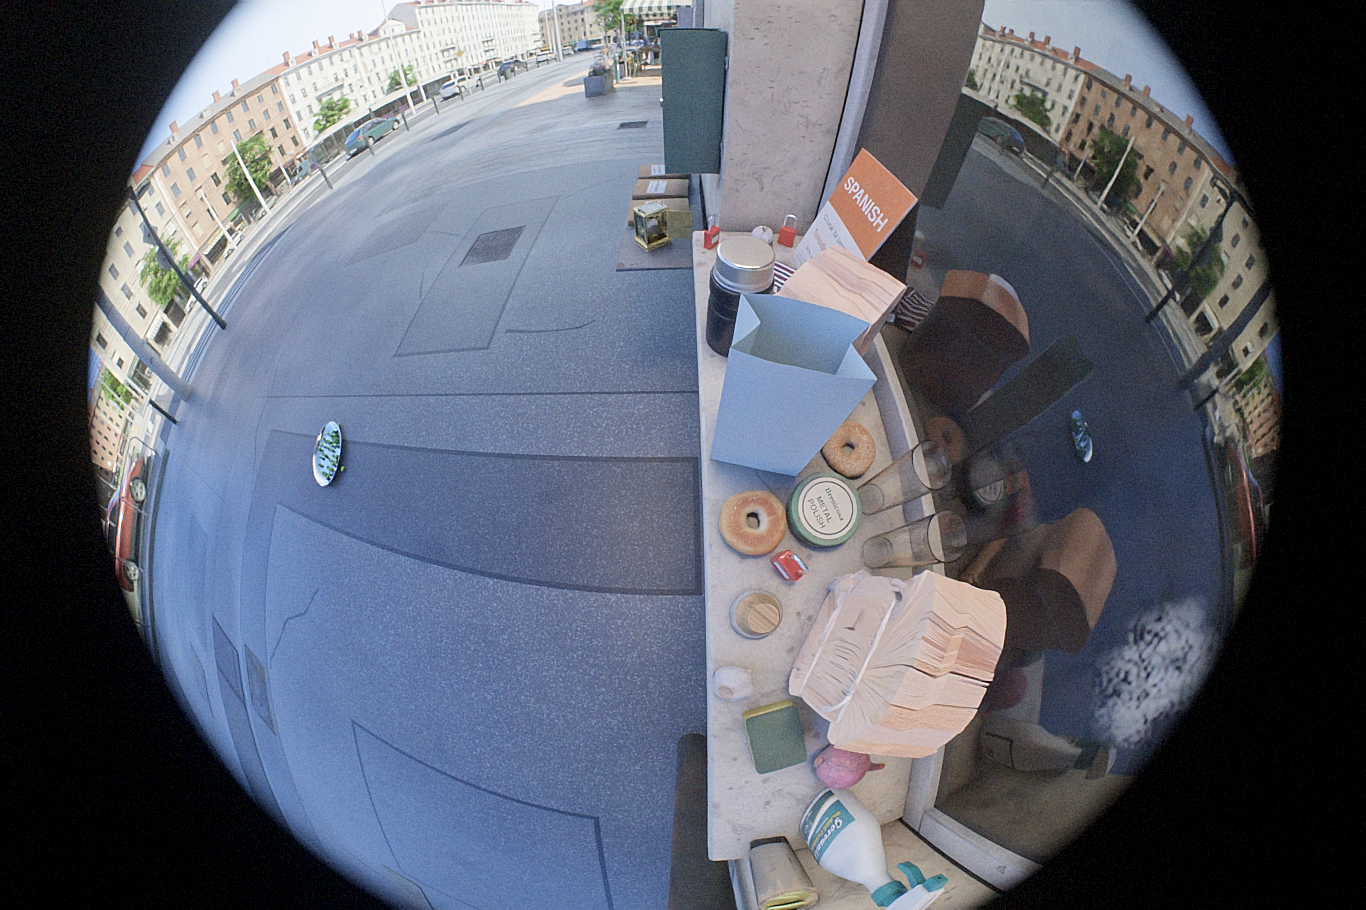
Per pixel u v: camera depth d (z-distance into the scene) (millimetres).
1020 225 844
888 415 480
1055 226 613
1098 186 362
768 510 408
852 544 404
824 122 506
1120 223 327
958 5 255
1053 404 740
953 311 1353
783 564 356
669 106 530
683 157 638
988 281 1146
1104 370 505
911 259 1119
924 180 811
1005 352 988
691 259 943
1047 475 744
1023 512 837
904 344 1609
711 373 546
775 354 367
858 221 493
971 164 704
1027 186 685
